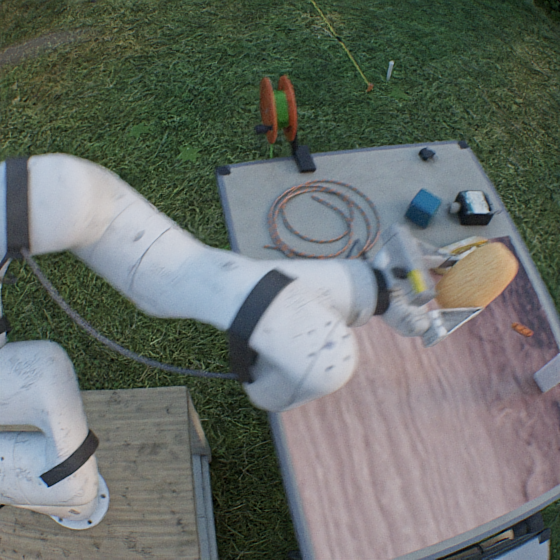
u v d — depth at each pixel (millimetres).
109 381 1428
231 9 2561
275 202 888
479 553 731
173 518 730
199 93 2141
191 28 2449
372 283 518
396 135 2034
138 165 1900
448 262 629
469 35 2568
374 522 611
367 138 2015
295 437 676
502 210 906
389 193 914
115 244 439
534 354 746
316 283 493
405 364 737
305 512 620
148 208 465
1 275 507
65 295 1585
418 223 870
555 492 615
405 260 511
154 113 2066
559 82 2418
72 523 700
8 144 1968
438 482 640
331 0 2673
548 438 667
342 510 621
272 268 441
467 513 612
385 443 672
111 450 785
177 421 819
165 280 439
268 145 1972
